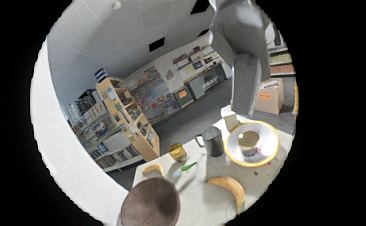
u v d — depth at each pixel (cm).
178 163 38.1
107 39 113.2
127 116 137.0
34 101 10.5
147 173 40.3
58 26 34.2
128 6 75.0
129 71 328.1
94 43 100.9
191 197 19.5
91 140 166.7
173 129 238.5
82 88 191.4
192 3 111.2
